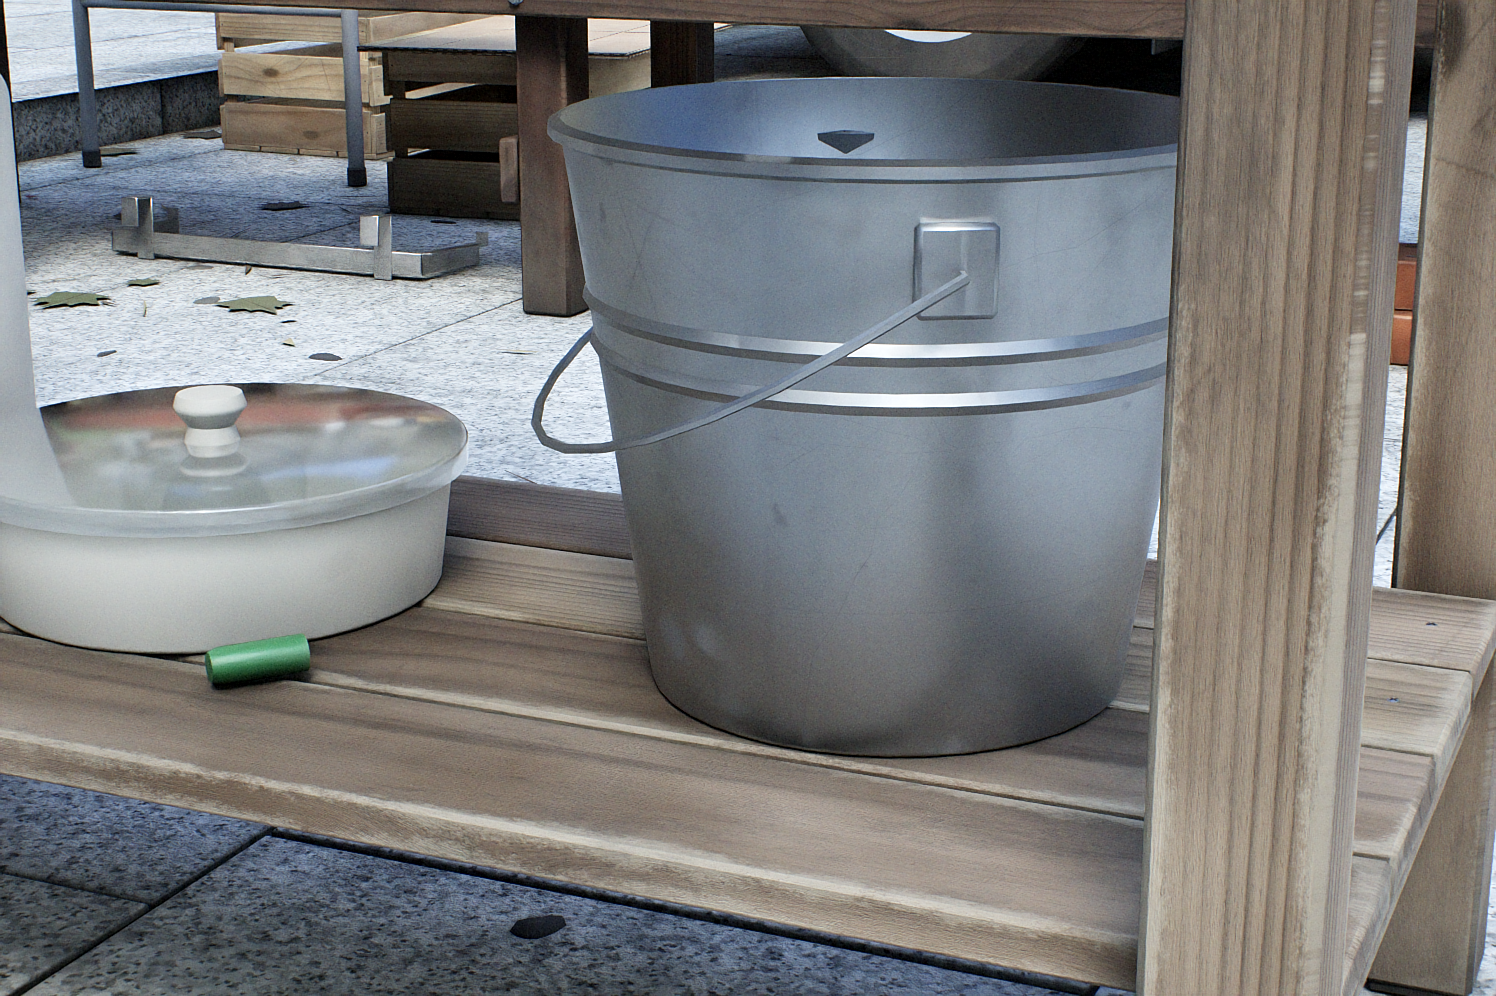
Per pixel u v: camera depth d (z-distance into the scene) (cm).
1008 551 83.6
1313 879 64.0
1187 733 64.4
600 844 79.6
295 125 383.7
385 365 238.8
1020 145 99.8
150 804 133.0
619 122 95.2
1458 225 101.0
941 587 83.6
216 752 87.1
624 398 87.2
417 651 97.6
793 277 79.4
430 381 232.1
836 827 80.6
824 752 86.9
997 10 228.1
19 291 112.5
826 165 77.1
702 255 80.8
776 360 80.9
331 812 83.7
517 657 96.9
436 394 226.7
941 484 81.9
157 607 96.1
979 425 81.2
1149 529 89.7
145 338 250.8
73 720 90.2
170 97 409.8
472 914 119.9
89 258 295.8
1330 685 62.5
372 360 241.0
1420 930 109.6
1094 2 224.2
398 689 93.5
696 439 84.1
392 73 323.5
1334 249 59.5
